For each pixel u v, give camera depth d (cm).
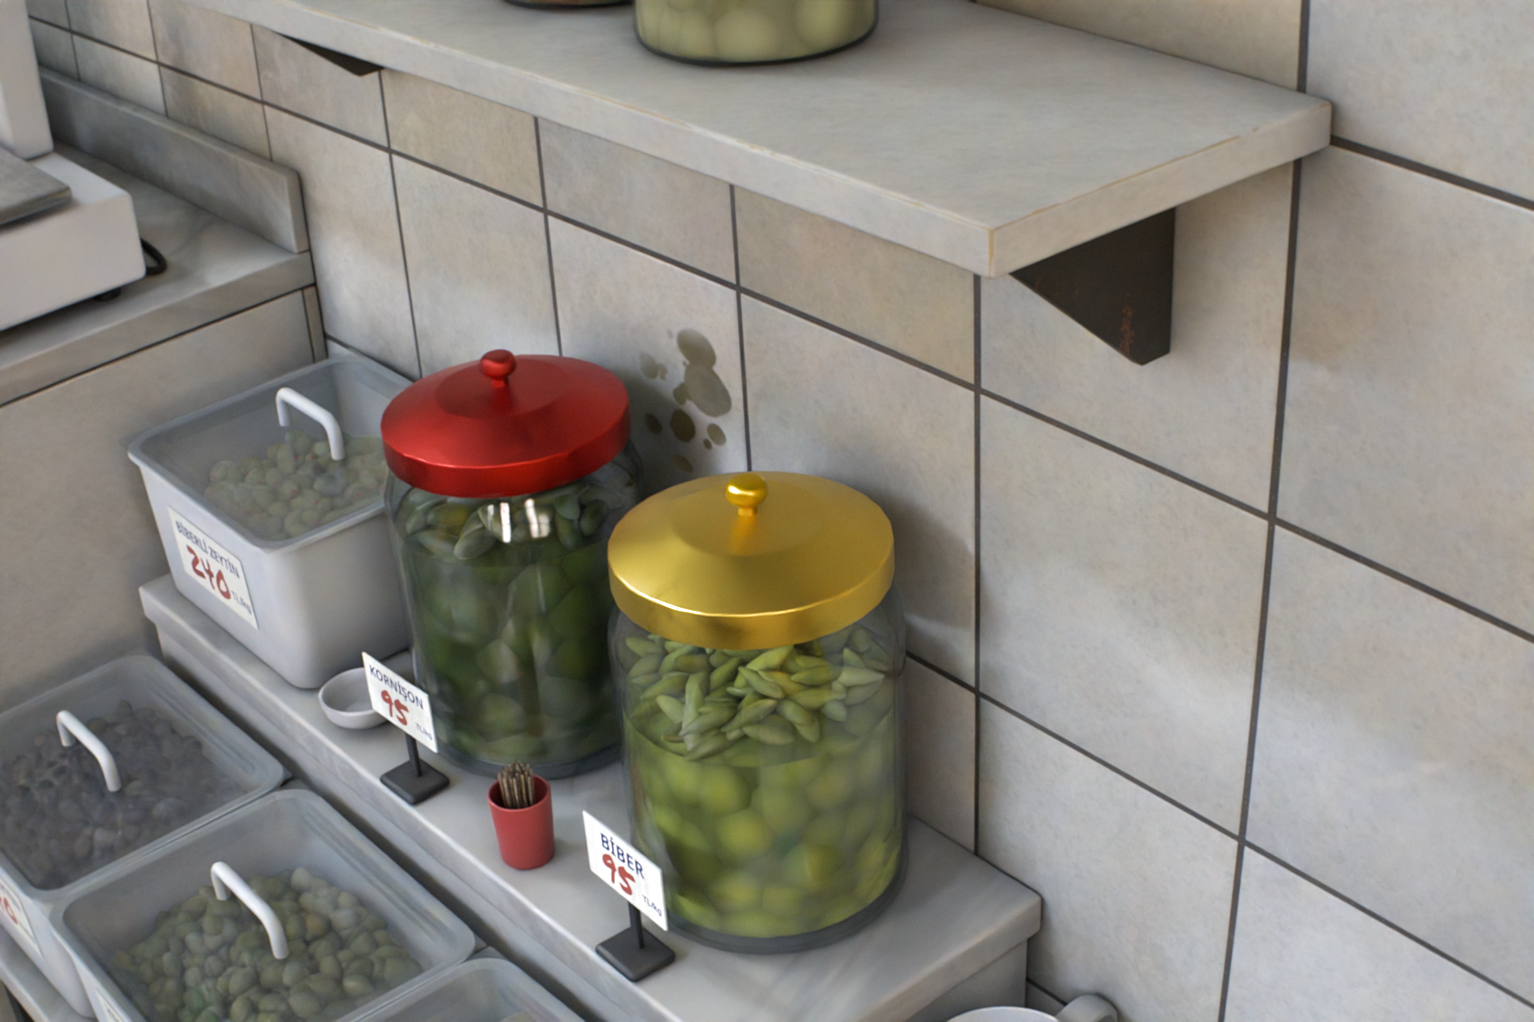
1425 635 95.3
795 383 124.9
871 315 116.7
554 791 138.5
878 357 117.9
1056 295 92.6
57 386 156.8
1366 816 103.3
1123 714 114.7
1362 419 92.8
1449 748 97.0
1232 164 82.9
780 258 120.8
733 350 128.3
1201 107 85.4
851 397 121.4
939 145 82.4
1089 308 94.5
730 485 114.4
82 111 190.1
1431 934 103.0
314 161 160.6
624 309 135.7
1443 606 93.7
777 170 82.8
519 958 134.8
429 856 139.4
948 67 90.9
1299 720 104.2
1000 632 120.0
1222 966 117.2
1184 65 90.2
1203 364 99.0
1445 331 87.0
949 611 122.9
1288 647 102.7
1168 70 89.7
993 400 112.1
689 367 132.7
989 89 88.1
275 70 159.3
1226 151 82.3
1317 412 94.8
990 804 127.8
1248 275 94.4
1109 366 104.1
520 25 100.2
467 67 97.0
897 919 126.2
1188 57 91.3
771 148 83.0
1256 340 95.8
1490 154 81.2
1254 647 104.7
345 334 168.9
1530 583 89.2
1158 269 96.8
